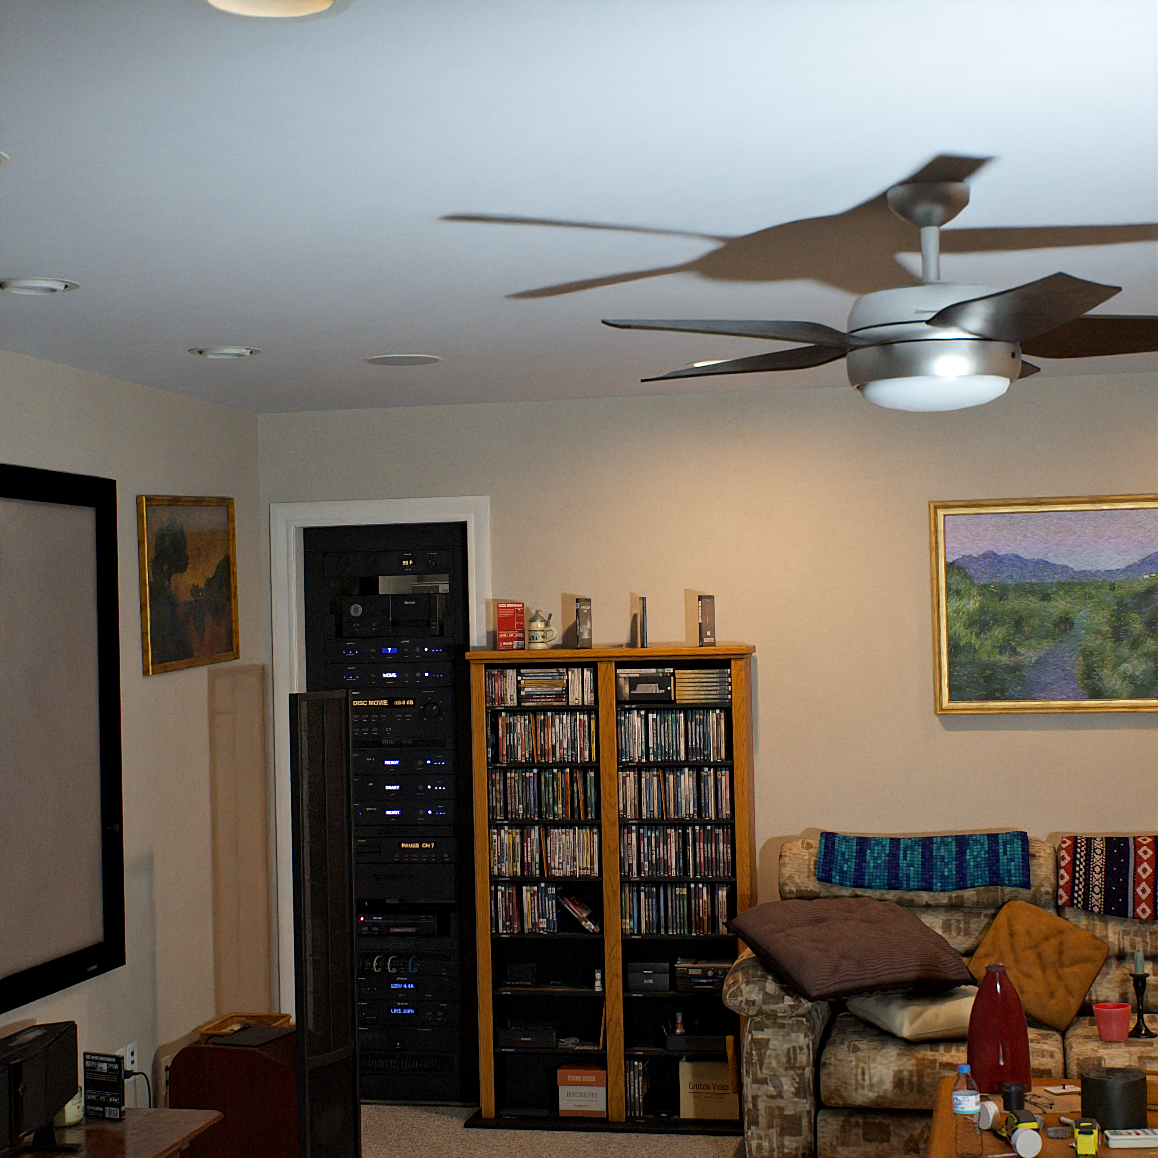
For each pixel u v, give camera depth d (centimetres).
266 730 735.5
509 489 717.8
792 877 659.0
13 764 550.3
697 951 698.1
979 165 352.4
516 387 673.4
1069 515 675.3
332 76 285.2
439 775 730.0
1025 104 310.4
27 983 548.3
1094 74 293.8
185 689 667.8
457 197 368.8
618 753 688.8
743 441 700.7
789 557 696.9
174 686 659.2
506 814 700.3
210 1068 612.7
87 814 592.9
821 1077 596.8
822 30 268.3
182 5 251.0
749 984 607.9
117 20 256.5
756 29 267.2
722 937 679.2
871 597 690.9
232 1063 609.8
